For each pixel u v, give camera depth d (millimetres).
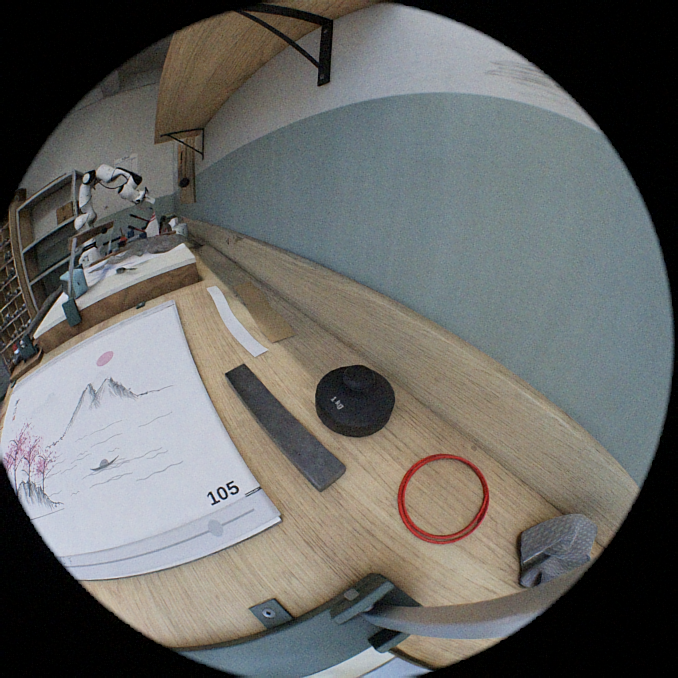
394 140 172
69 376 222
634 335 56
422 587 97
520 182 106
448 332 214
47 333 253
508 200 123
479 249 164
